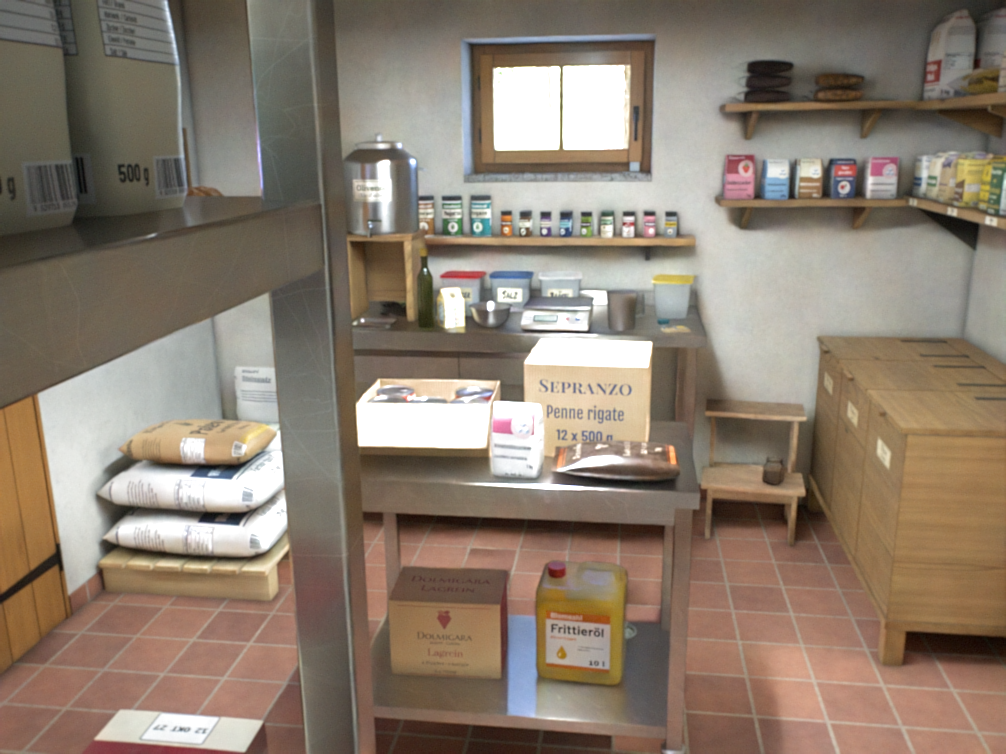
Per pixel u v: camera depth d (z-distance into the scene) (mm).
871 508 3000
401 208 3523
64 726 2592
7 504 2847
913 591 2761
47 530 3048
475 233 3839
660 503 2045
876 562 2926
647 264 3887
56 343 210
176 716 440
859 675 2788
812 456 3955
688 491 2034
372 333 3463
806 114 3646
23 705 2691
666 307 3857
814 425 3931
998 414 2750
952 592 2745
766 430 4007
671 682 2173
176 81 344
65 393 3127
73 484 3185
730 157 3554
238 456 3232
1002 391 2990
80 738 2540
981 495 2656
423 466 2207
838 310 3830
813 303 3836
